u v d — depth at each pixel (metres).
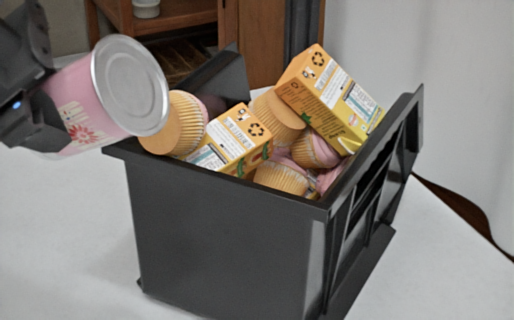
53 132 0.580
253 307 0.779
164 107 0.626
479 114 0.956
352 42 1.158
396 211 0.962
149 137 0.732
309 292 0.751
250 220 0.721
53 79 0.610
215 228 0.748
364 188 0.781
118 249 0.929
